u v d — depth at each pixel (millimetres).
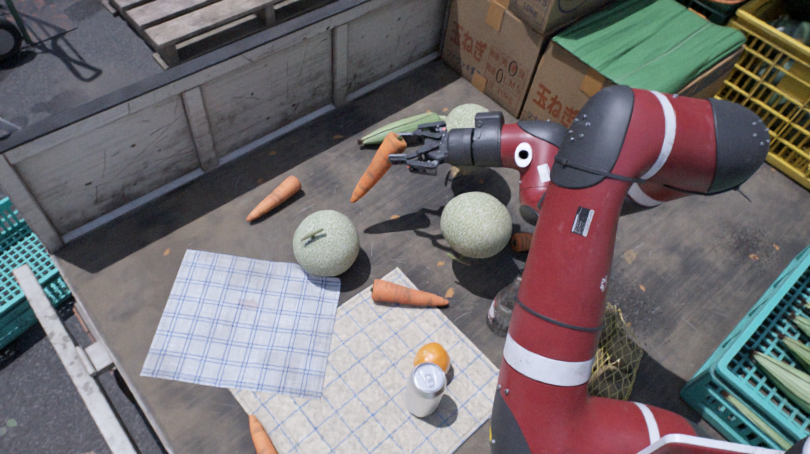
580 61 1320
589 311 654
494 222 1115
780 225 1428
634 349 1198
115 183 1231
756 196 1479
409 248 1300
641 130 610
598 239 629
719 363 1028
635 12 1428
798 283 1311
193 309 1170
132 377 1081
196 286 1200
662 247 1359
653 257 1340
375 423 1063
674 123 617
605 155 612
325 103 1518
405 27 1528
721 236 1392
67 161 1117
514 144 1079
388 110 1557
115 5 2707
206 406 1061
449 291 1243
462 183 1426
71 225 1228
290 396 1080
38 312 1173
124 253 1235
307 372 1108
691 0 1501
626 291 1279
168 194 1339
